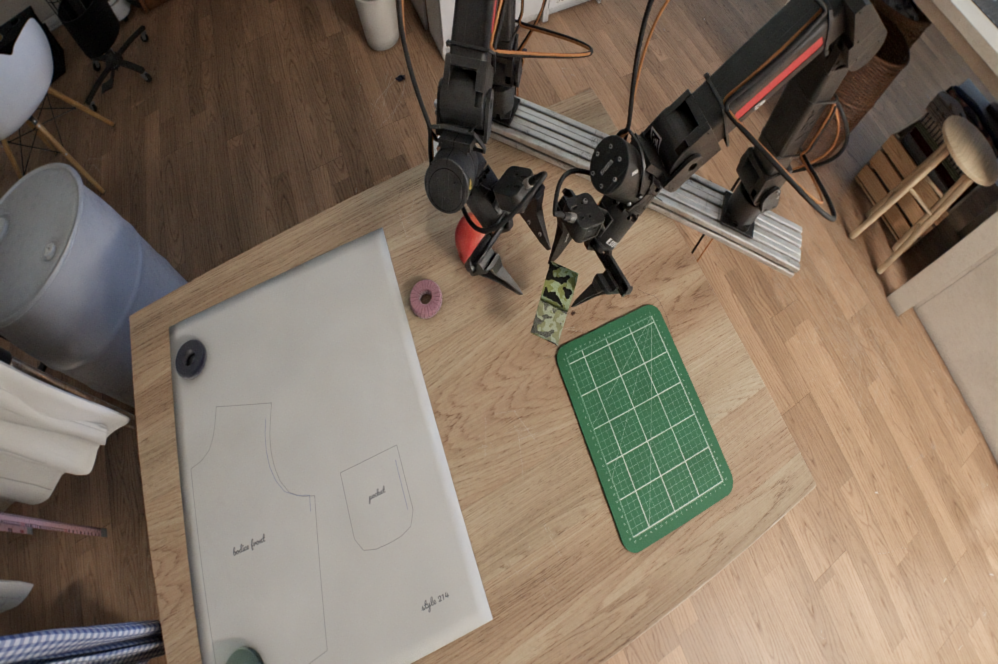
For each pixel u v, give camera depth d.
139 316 0.763
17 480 0.632
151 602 1.372
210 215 1.920
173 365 0.731
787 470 0.678
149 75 2.211
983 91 2.366
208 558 0.626
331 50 2.285
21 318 0.974
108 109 2.181
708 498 0.662
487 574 0.629
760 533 0.646
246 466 0.675
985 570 1.391
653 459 0.683
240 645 0.587
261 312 0.767
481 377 0.731
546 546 0.643
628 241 0.822
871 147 2.116
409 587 0.621
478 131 0.580
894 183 1.824
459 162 0.530
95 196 1.179
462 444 0.693
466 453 0.688
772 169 0.647
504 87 0.825
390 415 0.707
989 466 1.532
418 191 0.857
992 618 1.328
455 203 0.551
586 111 0.933
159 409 0.704
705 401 0.718
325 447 0.688
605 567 0.632
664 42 2.328
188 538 0.635
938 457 1.553
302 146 2.052
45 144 1.979
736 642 1.358
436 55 2.264
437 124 0.559
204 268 1.825
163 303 0.773
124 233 1.252
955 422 1.602
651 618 0.608
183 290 0.782
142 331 0.753
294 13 2.405
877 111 2.216
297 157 2.029
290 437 0.693
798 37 0.423
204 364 0.725
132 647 0.575
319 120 2.109
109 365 1.261
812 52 0.448
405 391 0.721
